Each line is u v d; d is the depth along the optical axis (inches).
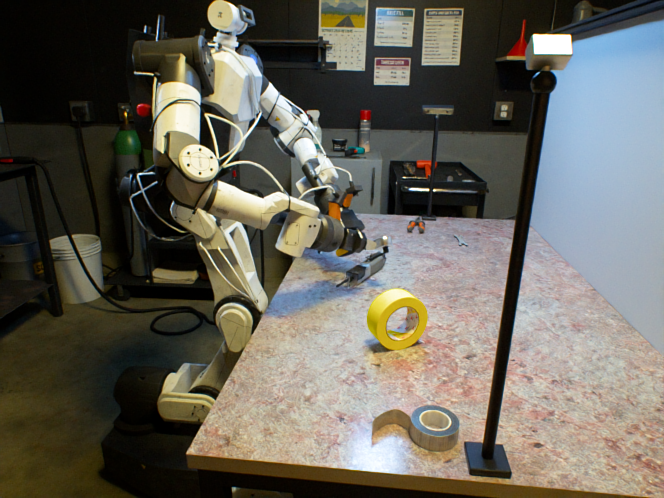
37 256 114.58
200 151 37.08
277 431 30.71
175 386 61.61
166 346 96.29
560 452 29.33
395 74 112.20
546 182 71.56
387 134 116.95
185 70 39.44
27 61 115.92
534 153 22.06
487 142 116.27
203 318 108.07
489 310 48.01
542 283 54.94
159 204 53.13
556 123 68.56
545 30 107.45
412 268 58.84
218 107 46.17
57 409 77.21
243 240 57.60
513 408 33.31
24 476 63.99
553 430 31.22
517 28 107.63
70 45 114.14
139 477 59.26
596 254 53.61
